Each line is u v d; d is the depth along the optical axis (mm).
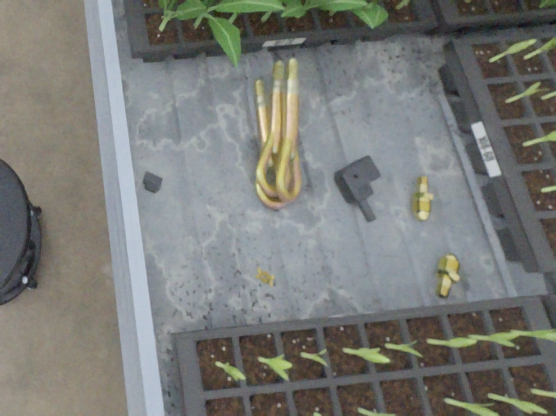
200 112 630
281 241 580
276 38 596
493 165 548
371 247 573
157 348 541
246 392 472
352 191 570
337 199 592
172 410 521
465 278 562
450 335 486
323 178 600
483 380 475
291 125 561
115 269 657
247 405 468
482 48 592
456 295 555
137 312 530
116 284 652
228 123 625
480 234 576
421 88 637
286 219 585
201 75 655
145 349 518
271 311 552
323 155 610
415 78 642
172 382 530
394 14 609
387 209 587
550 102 568
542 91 572
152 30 605
